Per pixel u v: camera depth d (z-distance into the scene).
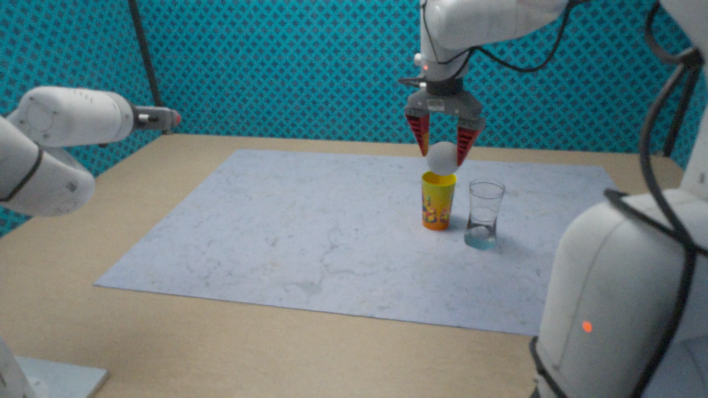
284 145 1.520
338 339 0.741
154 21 1.451
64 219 1.118
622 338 0.260
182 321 0.789
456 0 0.544
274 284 0.866
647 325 0.247
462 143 0.733
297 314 0.796
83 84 1.262
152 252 0.974
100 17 1.308
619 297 0.256
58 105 0.523
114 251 0.987
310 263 0.923
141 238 1.031
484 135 1.434
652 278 0.243
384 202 1.142
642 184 1.196
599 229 0.270
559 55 1.275
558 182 1.213
